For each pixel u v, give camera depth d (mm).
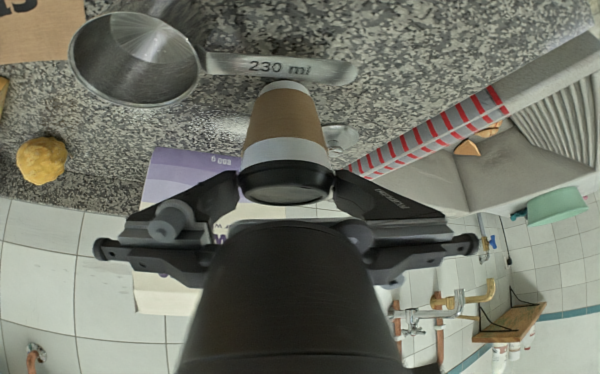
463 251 105
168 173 272
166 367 302
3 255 224
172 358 314
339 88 203
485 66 162
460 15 119
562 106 282
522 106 230
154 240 96
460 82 186
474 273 853
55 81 147
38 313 228
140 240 96
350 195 158
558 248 904
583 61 135
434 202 685
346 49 161
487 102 253
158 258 90
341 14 131
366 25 139
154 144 275
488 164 768
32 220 275
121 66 137
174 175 274
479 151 803
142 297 213
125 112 211
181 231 102
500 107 242
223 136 270
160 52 148
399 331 537
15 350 168
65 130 220
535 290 956
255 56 115
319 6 125
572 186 630
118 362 267
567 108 268
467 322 728
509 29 119
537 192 601
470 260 866
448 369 600
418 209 119
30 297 230
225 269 63
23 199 263
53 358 207
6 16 62
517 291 1048
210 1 115
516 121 491
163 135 258
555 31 102
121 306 311
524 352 861
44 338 215
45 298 246
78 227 319
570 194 616
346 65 122
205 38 126
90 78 115
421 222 108
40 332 215
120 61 136
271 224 78
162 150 279
